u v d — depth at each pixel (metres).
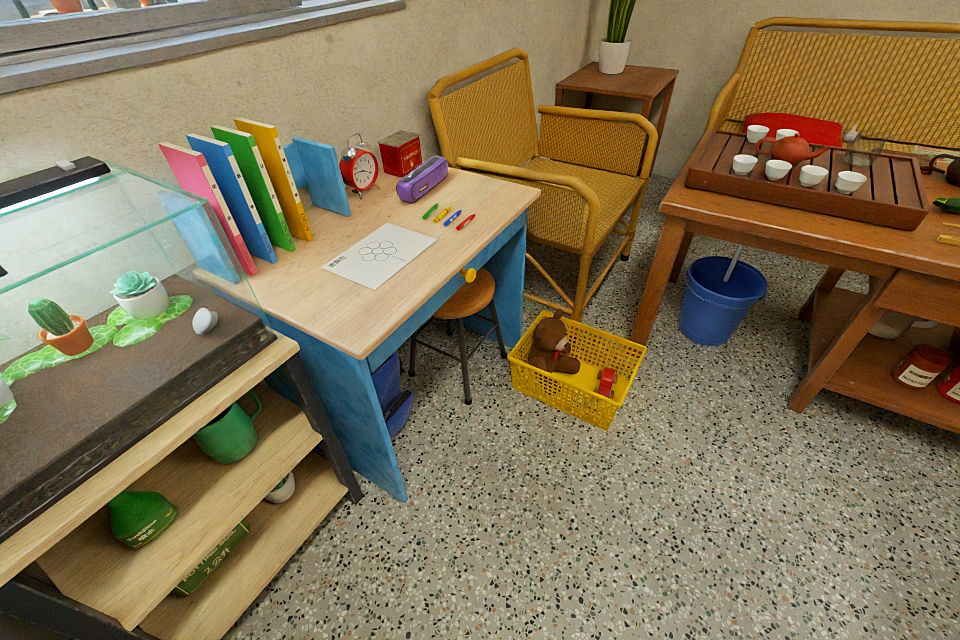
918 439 1.274
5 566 0.517
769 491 1.168
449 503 1.163
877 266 0.999
